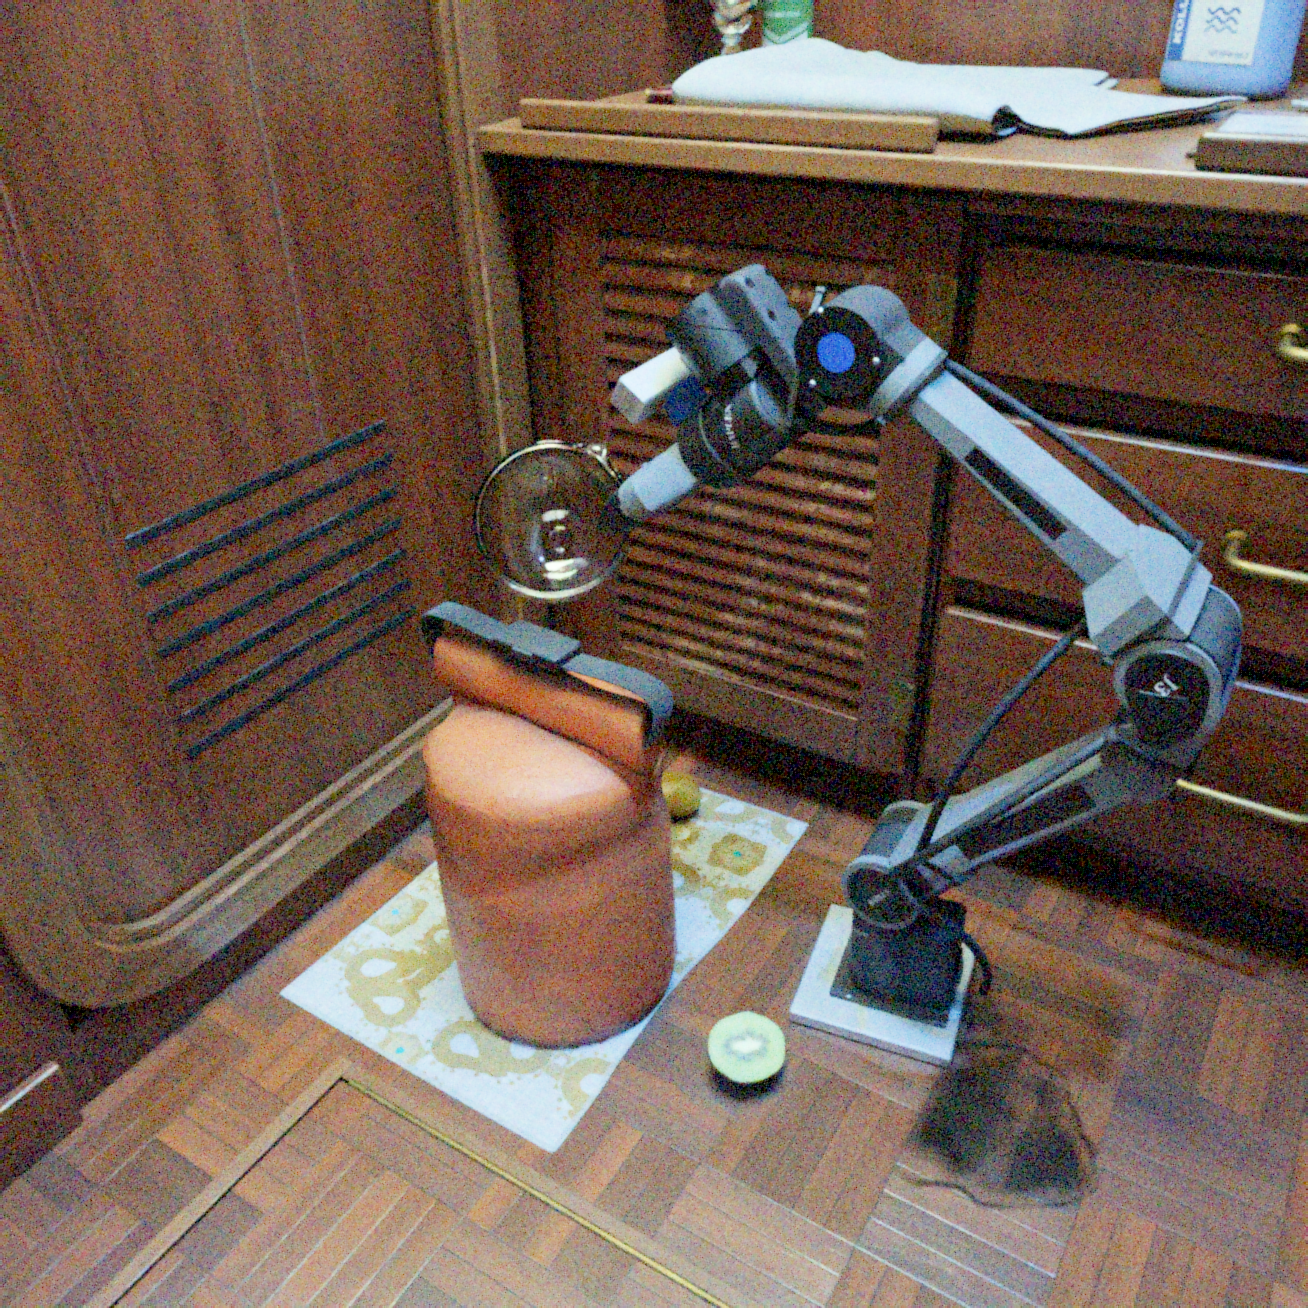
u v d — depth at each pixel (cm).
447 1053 91.6
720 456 77.2
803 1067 89.6
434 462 103.9
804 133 80.9
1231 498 79.5
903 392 67.5
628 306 99.0
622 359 102.0
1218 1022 92.0
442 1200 81.0
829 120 79.6
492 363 104.7
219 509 85.2
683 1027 93.2
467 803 79.4
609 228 96.3
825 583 101.5
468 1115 86.8
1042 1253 76.5
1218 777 89.7
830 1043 91.4
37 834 77.3
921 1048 89.1
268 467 88.0
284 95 80.6
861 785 117.6
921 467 91.1
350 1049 92.3
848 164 80.1
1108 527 66.8
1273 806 88.4
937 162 76.8
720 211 90.1
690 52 120.1
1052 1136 83.7
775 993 95.9
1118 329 78.4
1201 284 74.4
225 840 94.4
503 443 108.9
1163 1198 79.5
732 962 98.9
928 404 67.7
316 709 99.4
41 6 65.6
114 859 85.4
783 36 113.2
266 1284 76.3
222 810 93.2
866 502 95.4
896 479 92.7
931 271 83.4
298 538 92.4
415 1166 83.4
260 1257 77.9
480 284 101.1
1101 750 68.8
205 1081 90.2
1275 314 72.9
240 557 88.0
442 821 82.8
